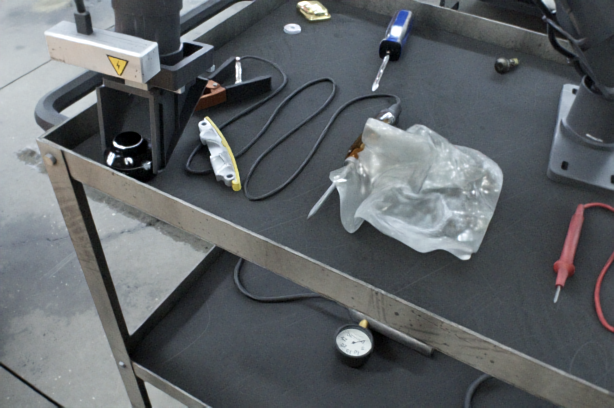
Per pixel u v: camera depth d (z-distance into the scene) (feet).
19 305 4.783
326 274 1.388
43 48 8.034
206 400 2.496
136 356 2.642
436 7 2.521
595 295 1.460
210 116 2.001
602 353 1.341
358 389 2.563
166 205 1.569
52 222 5.516
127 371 2.589
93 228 2.097
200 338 2.727
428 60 2.358
